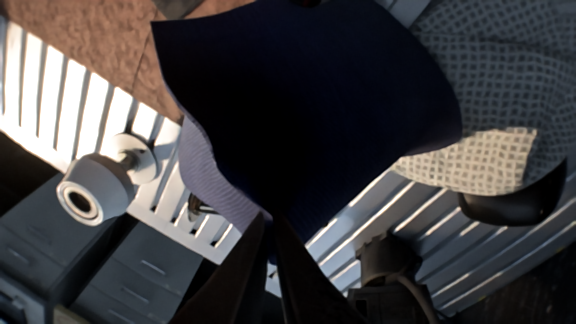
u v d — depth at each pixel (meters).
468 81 0.205
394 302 0.246
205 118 0.102
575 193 0.278
